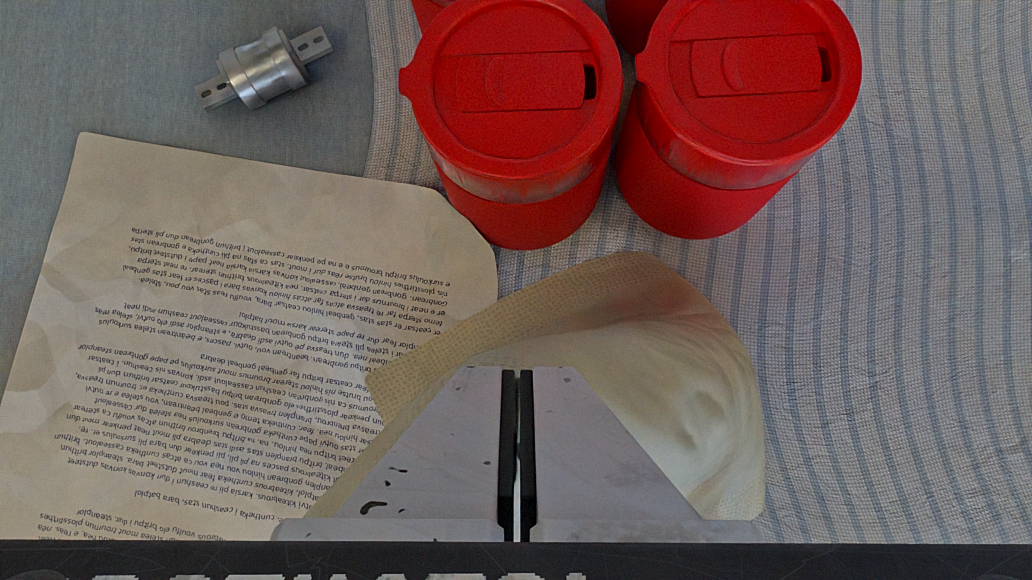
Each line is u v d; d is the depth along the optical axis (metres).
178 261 0.342
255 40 0.337
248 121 0.356
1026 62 0.350
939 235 0.335
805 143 0.235
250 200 0.347
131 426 0.328
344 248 0.340
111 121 0.358
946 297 0.329
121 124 0.358
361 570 0.056
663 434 0.184
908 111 0.346
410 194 0.340
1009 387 0.321
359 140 0.353
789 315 0.330
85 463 0.325
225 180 0.349
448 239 0.335
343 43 0.363
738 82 0.243
